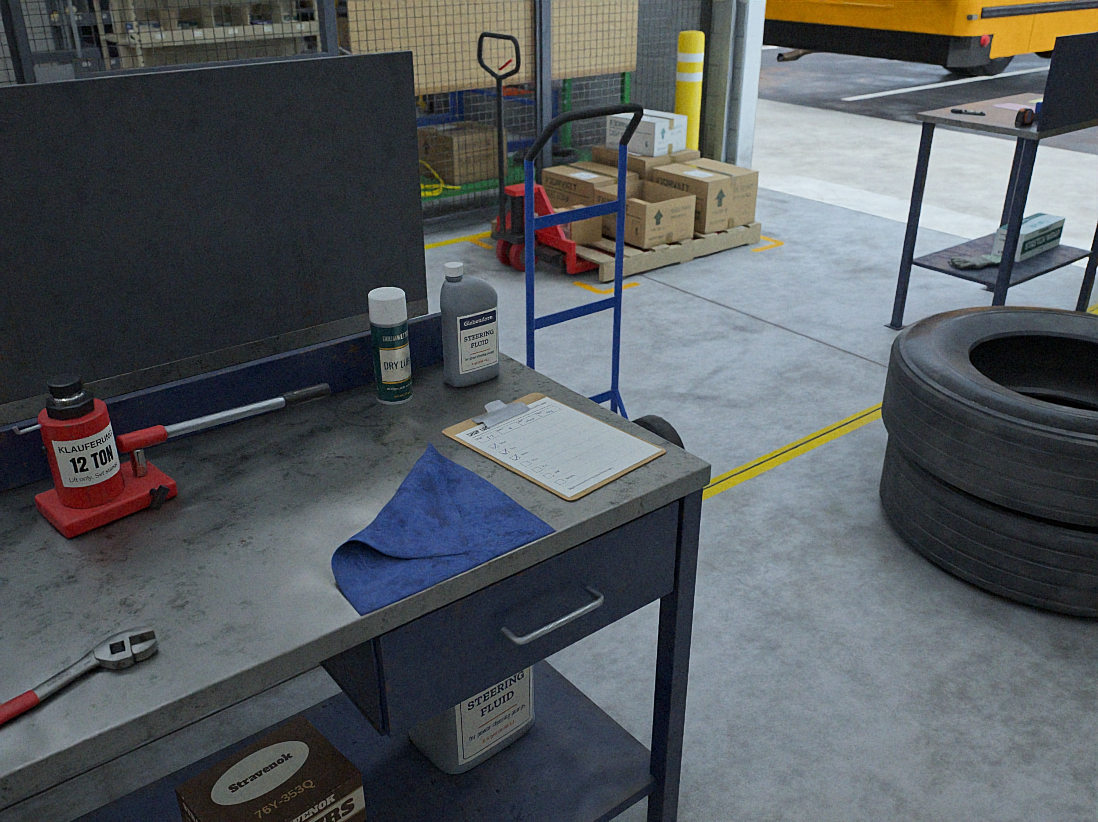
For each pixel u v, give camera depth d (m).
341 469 1.571
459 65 5.615
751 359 4.214
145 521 1.435
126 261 1.834
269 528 1.418
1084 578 2.547
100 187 1.760
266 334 2.066
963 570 2.739
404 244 2.199
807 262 5.419
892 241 5.778
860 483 3.279
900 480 2.919
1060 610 2.609
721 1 6.535
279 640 1.196
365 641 1.302
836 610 2.672
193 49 7.832
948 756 2.200
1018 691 2.386
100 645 1.165
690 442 3.541
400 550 1.351
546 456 1.600
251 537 1.397
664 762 1.852
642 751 1.955
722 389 3.943
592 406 1.775
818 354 4.261
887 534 3.004
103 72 4.401
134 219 1.816
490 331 1.835
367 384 1.861
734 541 2.973
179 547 1.375
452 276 1.758
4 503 1.480
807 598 2.721
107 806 1.832
